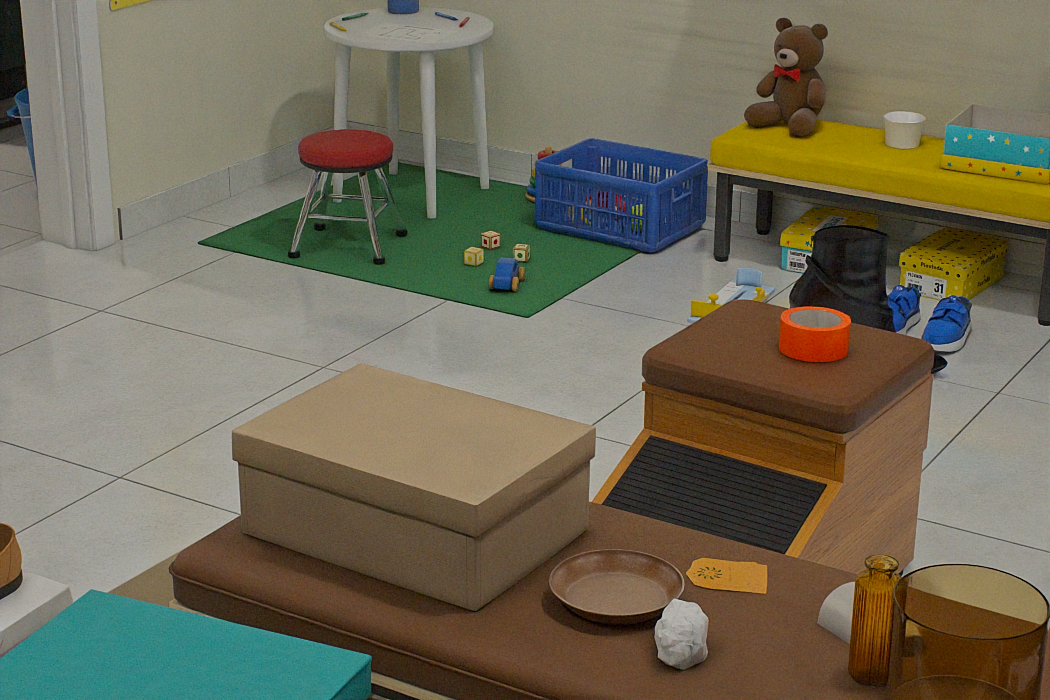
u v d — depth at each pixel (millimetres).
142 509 3334
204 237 4671
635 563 2189
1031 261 4430
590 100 4920
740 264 4509
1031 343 4061
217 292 4321
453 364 3941
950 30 4365
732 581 2177
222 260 4518
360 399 2312
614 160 4826
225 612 2210
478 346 4031
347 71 4789
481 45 4873
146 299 4278
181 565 2231
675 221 4743
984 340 4075
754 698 1957
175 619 2008
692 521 2835
